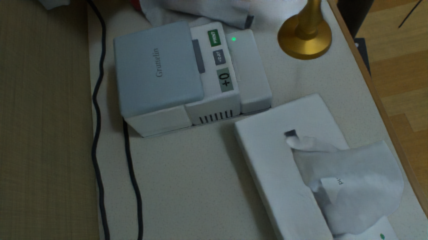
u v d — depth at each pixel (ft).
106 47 1.762
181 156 1.455
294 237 1.110
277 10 1.685
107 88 1.657
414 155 4.055
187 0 1.677
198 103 1.231
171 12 1.782
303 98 1.296
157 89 1.193
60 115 1.312
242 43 1.427
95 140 1.527
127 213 1.392
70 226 1.184
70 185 1.260
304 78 1.511
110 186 1.451
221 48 1.298
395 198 1.095
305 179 1.148
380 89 4.467
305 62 1.543
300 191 1.158
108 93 1.644
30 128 1.079
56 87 1.332
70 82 1.478
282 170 1.193
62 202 1.171
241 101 1.325
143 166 1.464
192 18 1.735
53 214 1.093
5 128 0.947
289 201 1.156
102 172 1.483
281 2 1.701
